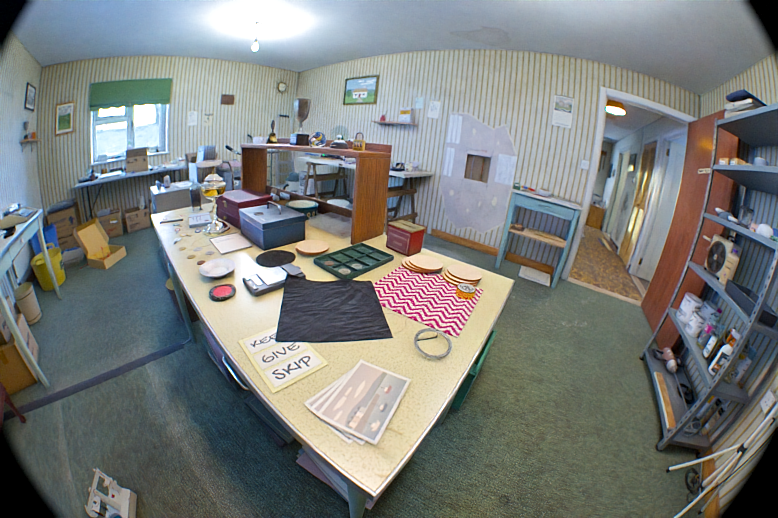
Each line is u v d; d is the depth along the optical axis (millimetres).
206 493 497
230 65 3136
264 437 808
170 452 581
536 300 2064
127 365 851
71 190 1704
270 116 4099
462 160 2941
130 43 1506
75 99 1374
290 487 633
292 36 2475
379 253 816
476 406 1078
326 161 3240
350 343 445
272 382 332
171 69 2412
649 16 713
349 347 435
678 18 527
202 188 745
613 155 5188
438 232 3335
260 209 848
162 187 1625
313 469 707
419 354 435
